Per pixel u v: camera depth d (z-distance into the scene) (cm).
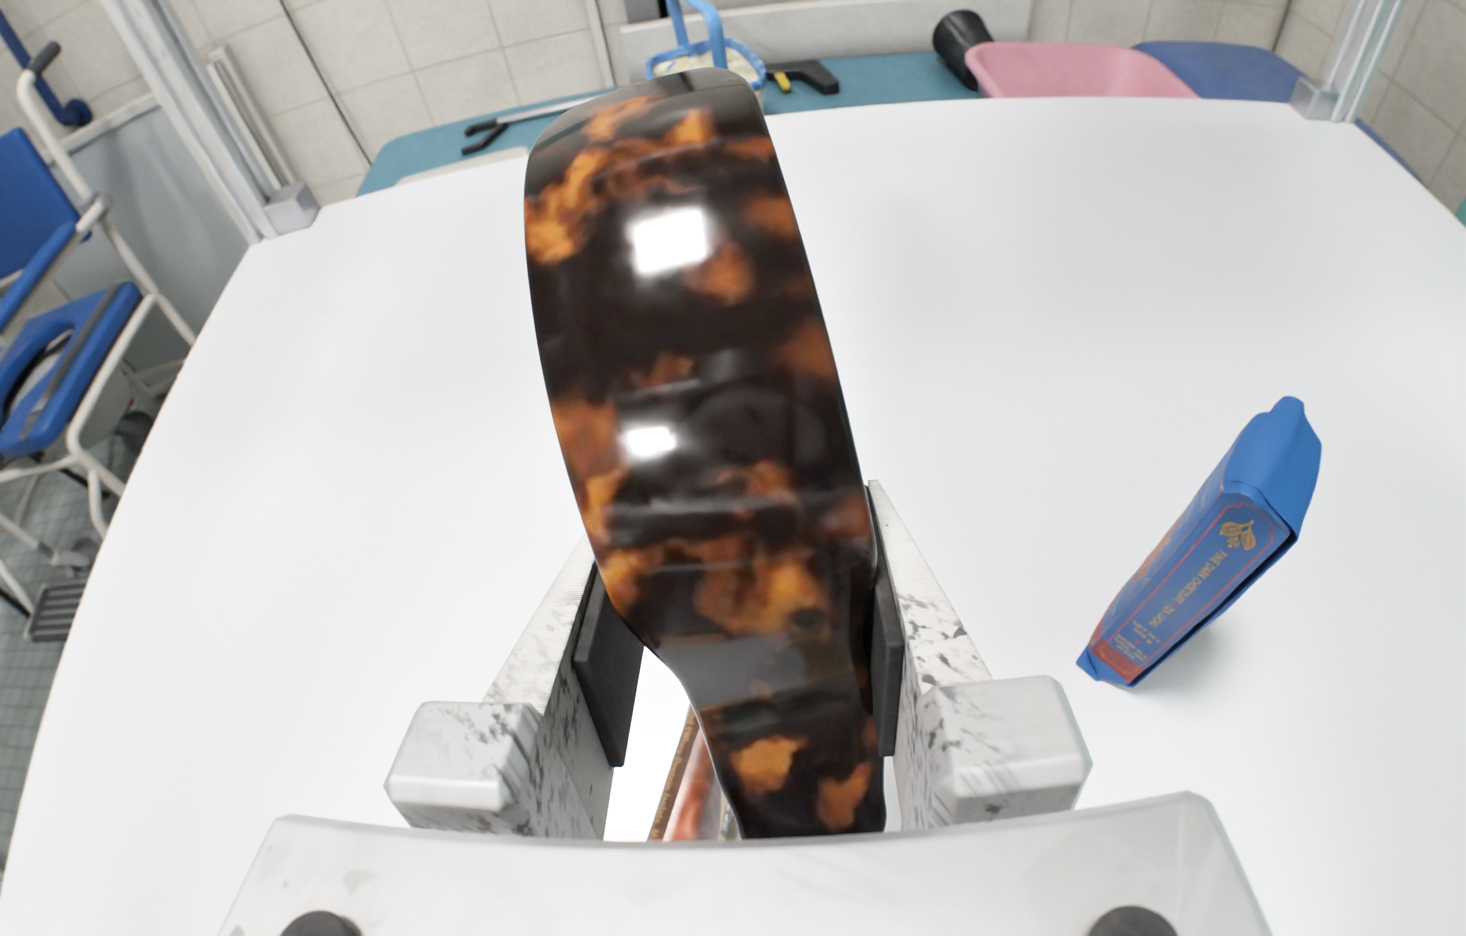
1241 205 37.0
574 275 7.6
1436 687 19.5
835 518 7.6
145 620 27.3
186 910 19.5
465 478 30.2
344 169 140.0
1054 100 45.5
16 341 106.8
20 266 99.5
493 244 40.6
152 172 121.5
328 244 43.8
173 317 120.3
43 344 108.9
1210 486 15.1
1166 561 16.9
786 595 7.9
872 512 9.4
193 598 27.8
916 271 35.1
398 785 5.4
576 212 7.7
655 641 8.2
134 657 26.1
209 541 29.6
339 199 146.0
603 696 8.0
